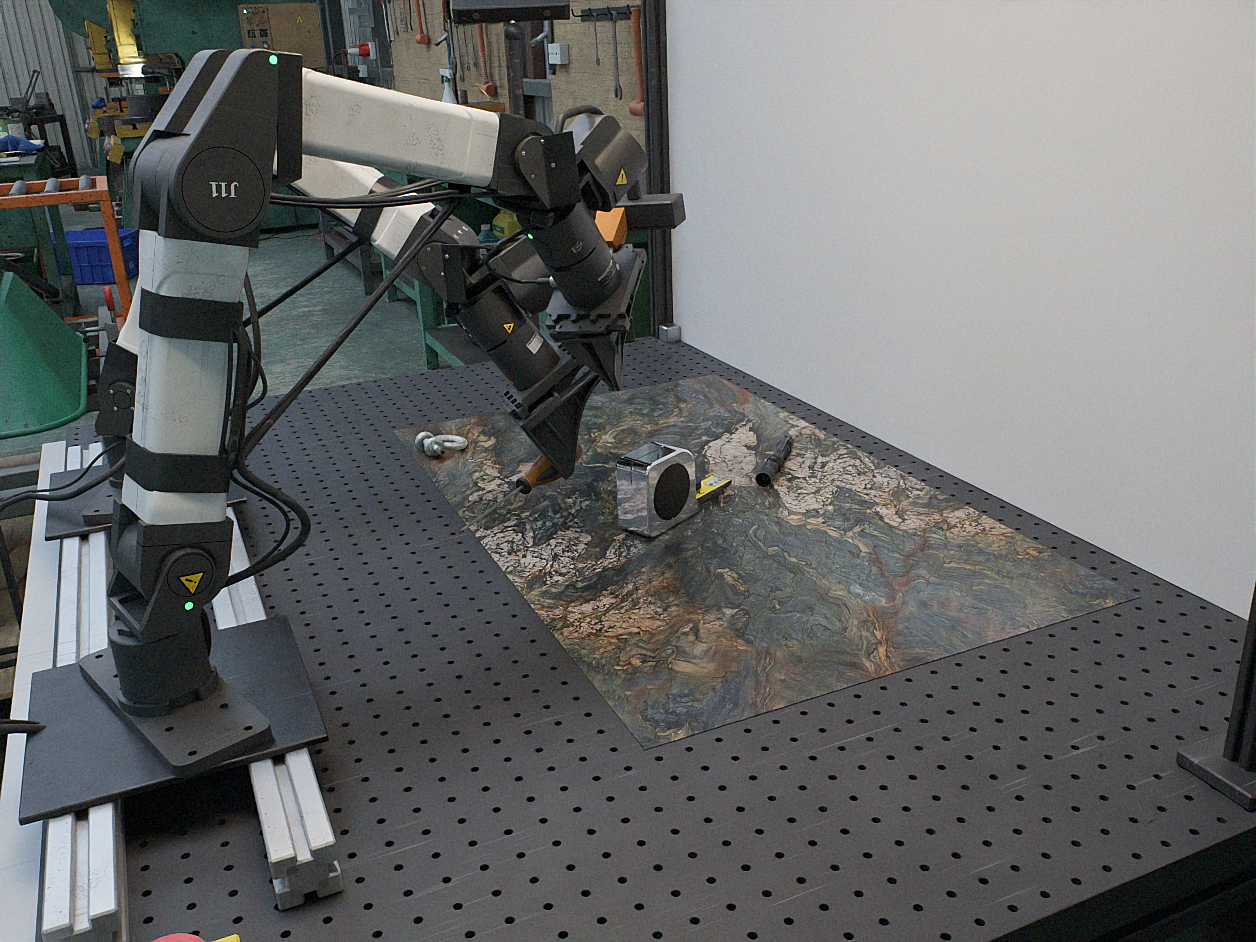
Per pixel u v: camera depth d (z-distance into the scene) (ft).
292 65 2.373
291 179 2.453
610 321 3.228
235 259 2.442
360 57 26.507
